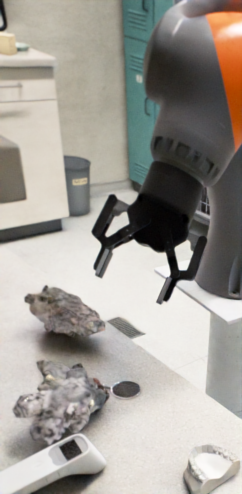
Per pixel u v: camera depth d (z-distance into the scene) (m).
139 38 3.588
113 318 2.758
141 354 0.914
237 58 0.716
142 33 3.555
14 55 2.932
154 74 0.737
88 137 3.845
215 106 0.723
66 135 3.739
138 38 3.594
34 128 3.109
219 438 0.769
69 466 0.656
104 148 3.956
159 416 0.795
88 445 0.670
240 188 1.394
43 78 3.033
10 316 0.971
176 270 0.763
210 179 0.762
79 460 0.660
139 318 2.787
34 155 3.171
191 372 2.461
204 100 0.720
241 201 1.405
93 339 0.937
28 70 2.969
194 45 0.713
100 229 0.759
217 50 0.710
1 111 2.966
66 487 0.679
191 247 0.771
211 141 0.732
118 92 3.851
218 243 1.472
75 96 3.671
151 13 3.445
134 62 3.694
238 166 1.352
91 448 0.669
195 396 0.838
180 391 0.845
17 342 0.911
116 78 3.801
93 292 2.954
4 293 1.031
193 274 0.764
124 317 2.782
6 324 0.950
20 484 0.638
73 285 2.995
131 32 3.621
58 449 0.671
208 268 1.510
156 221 0.763
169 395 0.835
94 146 3.901
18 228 3.362
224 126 0.735
